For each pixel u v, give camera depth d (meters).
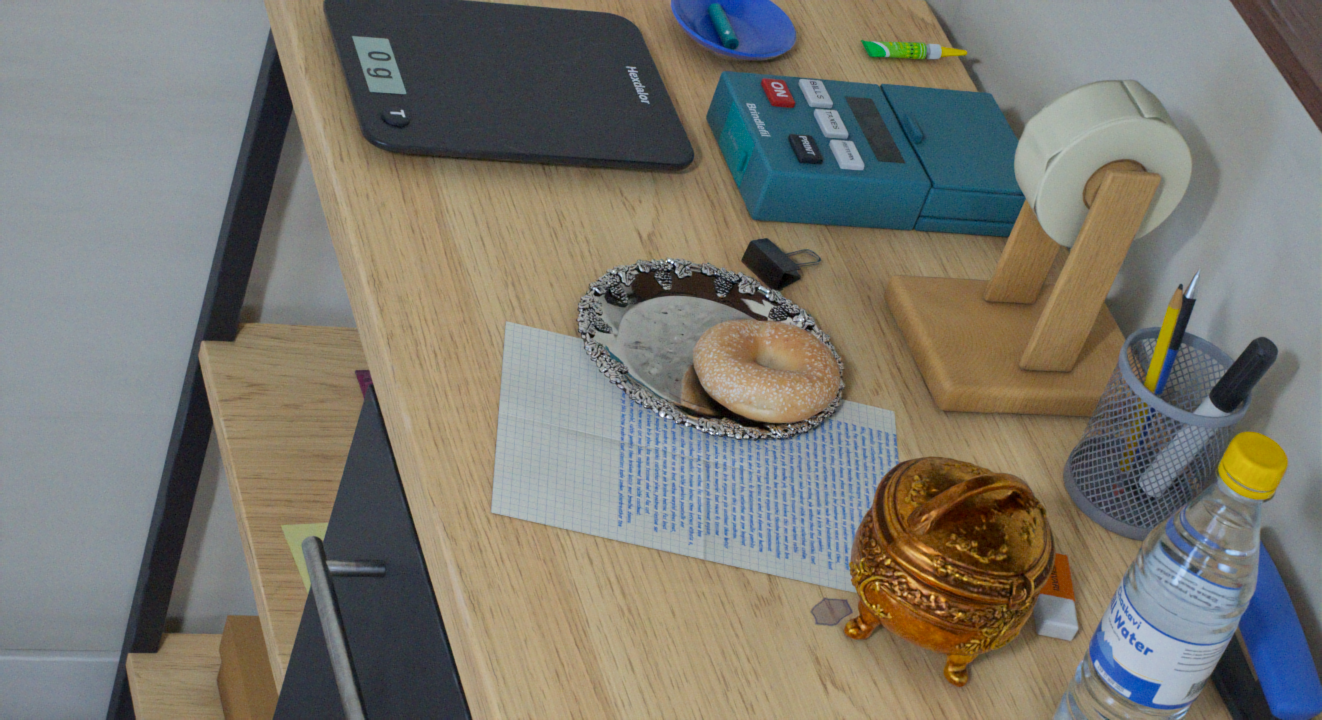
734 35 2.016
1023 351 1.815
